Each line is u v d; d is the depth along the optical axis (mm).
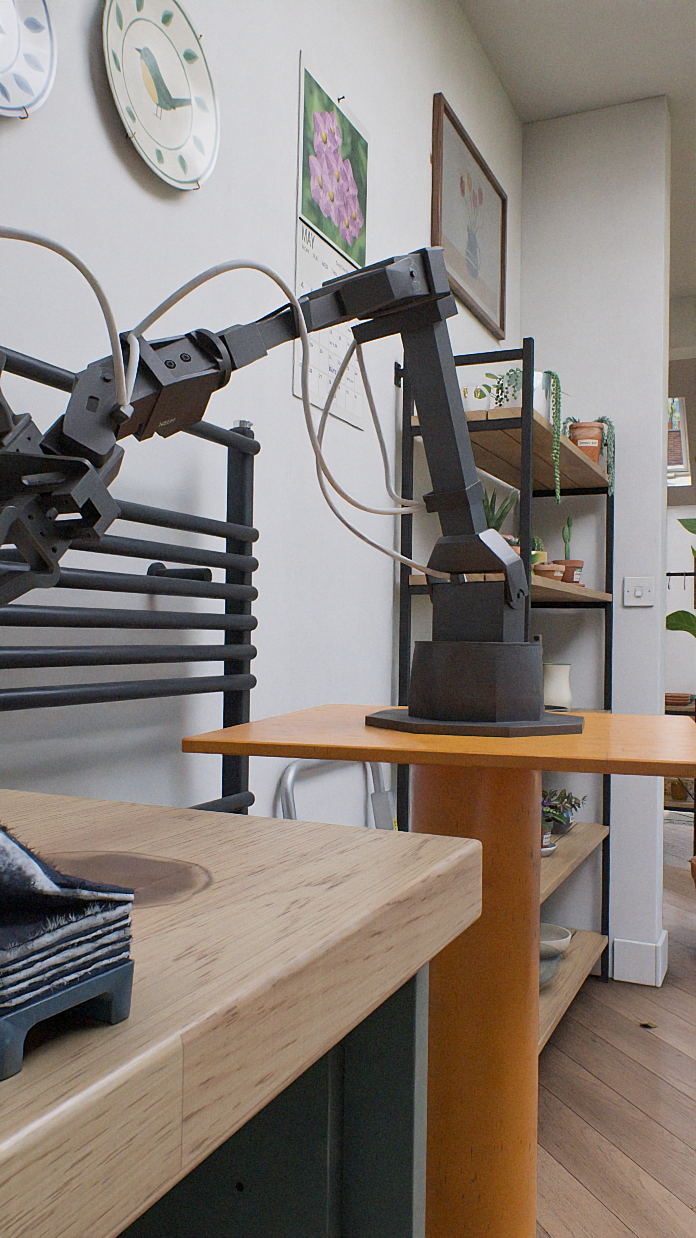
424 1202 493
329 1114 476
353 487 1898
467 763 736
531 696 903
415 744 777
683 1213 1704
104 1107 219
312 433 782
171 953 306
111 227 1222
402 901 385
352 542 1895
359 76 1907
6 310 1061
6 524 530
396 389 2097
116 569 1237
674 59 2686
